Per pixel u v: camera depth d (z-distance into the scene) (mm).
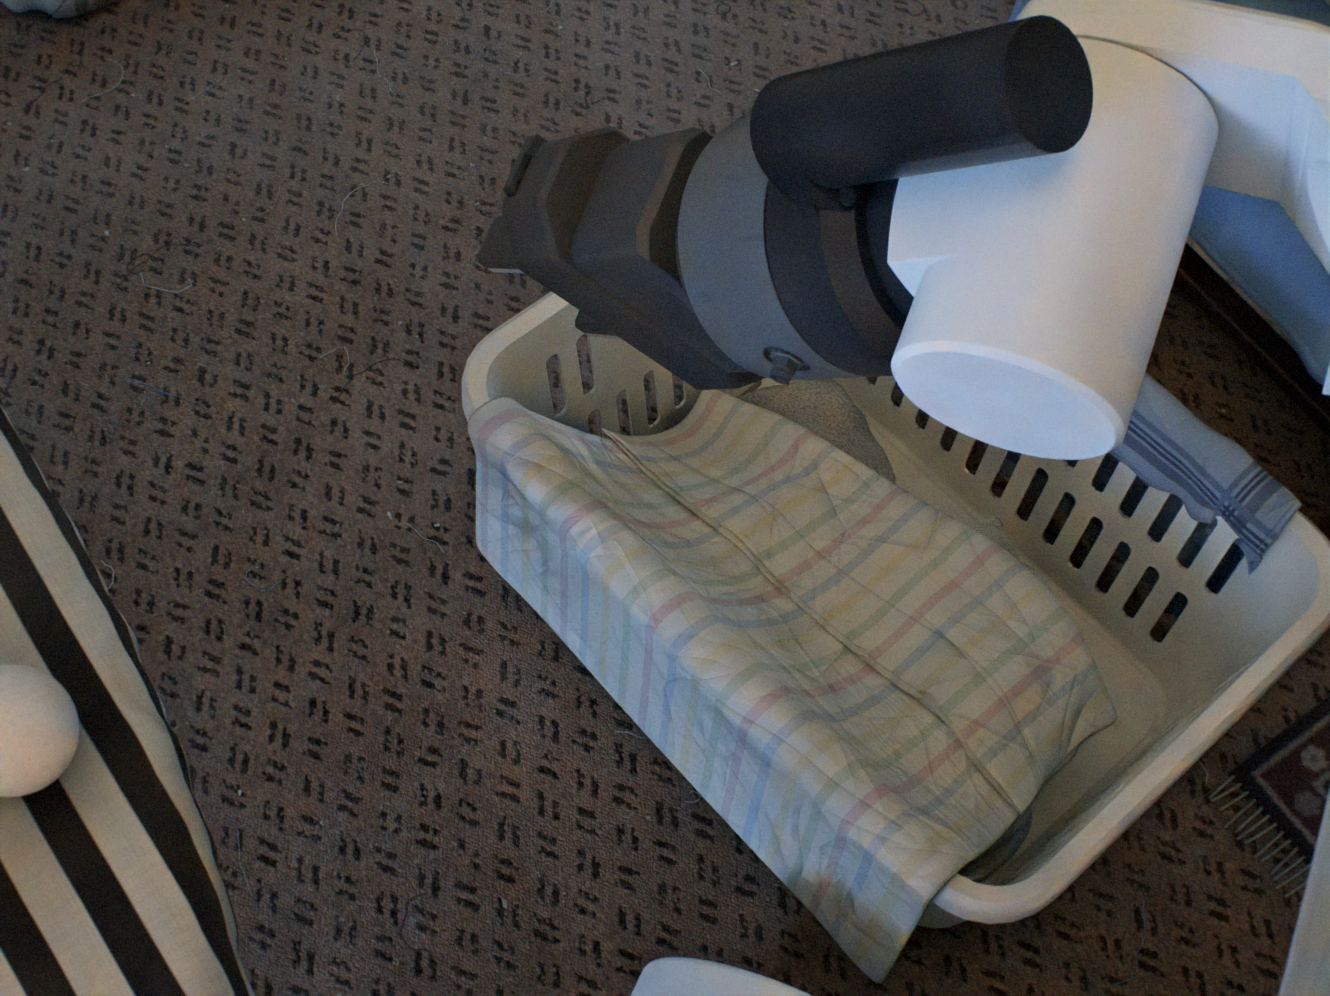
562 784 1404
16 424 1559
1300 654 1219
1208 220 1460
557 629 1384
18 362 1593
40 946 546
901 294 504
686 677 1206
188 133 1741
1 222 1676
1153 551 1392
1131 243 451
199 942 550
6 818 567
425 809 1389
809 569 1361
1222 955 1348
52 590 610
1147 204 454
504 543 1365
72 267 1651
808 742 1157
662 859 1375
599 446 1403
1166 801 1413
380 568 1498
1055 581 1504
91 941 547
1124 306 448
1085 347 441
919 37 1844
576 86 1790
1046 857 1218
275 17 1828
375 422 1573
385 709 1432
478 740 1421
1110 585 1514
